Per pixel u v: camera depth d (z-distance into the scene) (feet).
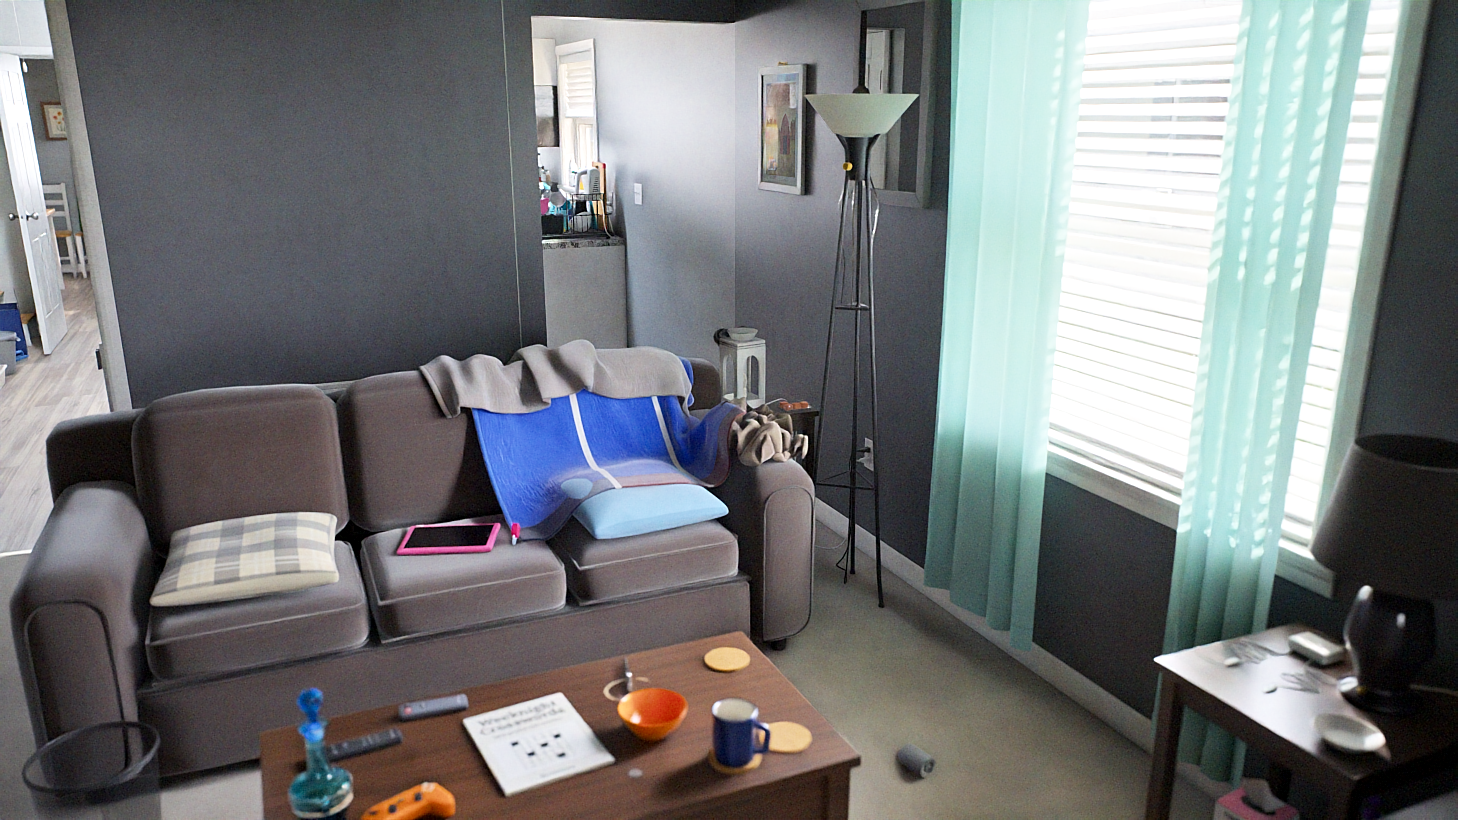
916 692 10.304
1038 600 10.551
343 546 10.084
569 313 21.022
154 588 9.329
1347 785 5.883
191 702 8.607
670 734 6.937
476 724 7.009
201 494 9.824
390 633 9.144
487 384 10.825
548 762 6.598
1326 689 6.730
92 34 12.348
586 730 6.937
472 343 15.019
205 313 13.548
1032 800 8.695
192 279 13.392
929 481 12.091
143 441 9.714
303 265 13.871
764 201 15.169
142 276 13.163
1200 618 8.172
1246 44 7.262
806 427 12.796
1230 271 7.643
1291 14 6.987
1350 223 7.174
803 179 13.983
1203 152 8.194
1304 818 7.665
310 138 13.531
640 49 19.081
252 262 13.619
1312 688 6.741
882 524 13.155
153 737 8.033
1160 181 8.676
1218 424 7.938
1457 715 6.448
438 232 14.453
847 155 11.037
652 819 6.178
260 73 13.127
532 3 14.206
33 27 25.303
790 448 10.504
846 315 13.394
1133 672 9.456
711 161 16.735
